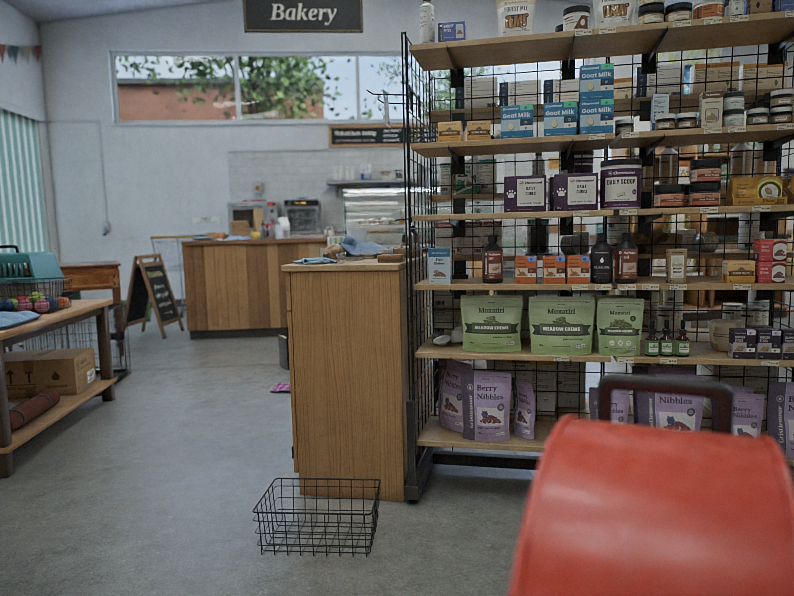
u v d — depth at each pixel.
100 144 7.806
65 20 7.623
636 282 2.036
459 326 2.337
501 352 2.134
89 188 7.866
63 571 1.824
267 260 5.567
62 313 3.039
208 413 3.354
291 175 8.042
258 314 5.613
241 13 7.778
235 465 2.605
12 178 6.846
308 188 8.078
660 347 2.020
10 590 1.735
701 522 0.552
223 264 5.537
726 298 6.597
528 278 2.081
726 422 0.860
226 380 4.079
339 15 4.961
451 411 2.295
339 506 2.200
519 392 2.231
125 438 2.981
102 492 2.369
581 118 1.971
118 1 7.322
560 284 2.034
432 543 1.929
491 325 2.133
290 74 11.333
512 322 2.127
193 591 1.705
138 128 7.833
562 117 1.984
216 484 2.416
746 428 1.990
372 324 2.166
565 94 2.429
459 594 1.661
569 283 2.040
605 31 1.915
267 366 4.466
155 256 5.950
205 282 5.548
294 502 2.240
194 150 7.918
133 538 2.008
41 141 7.578
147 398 3.686
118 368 4.518
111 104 7.775
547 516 0.589
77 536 2.031
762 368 2.323
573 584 0.534
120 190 7.900
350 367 2.203
